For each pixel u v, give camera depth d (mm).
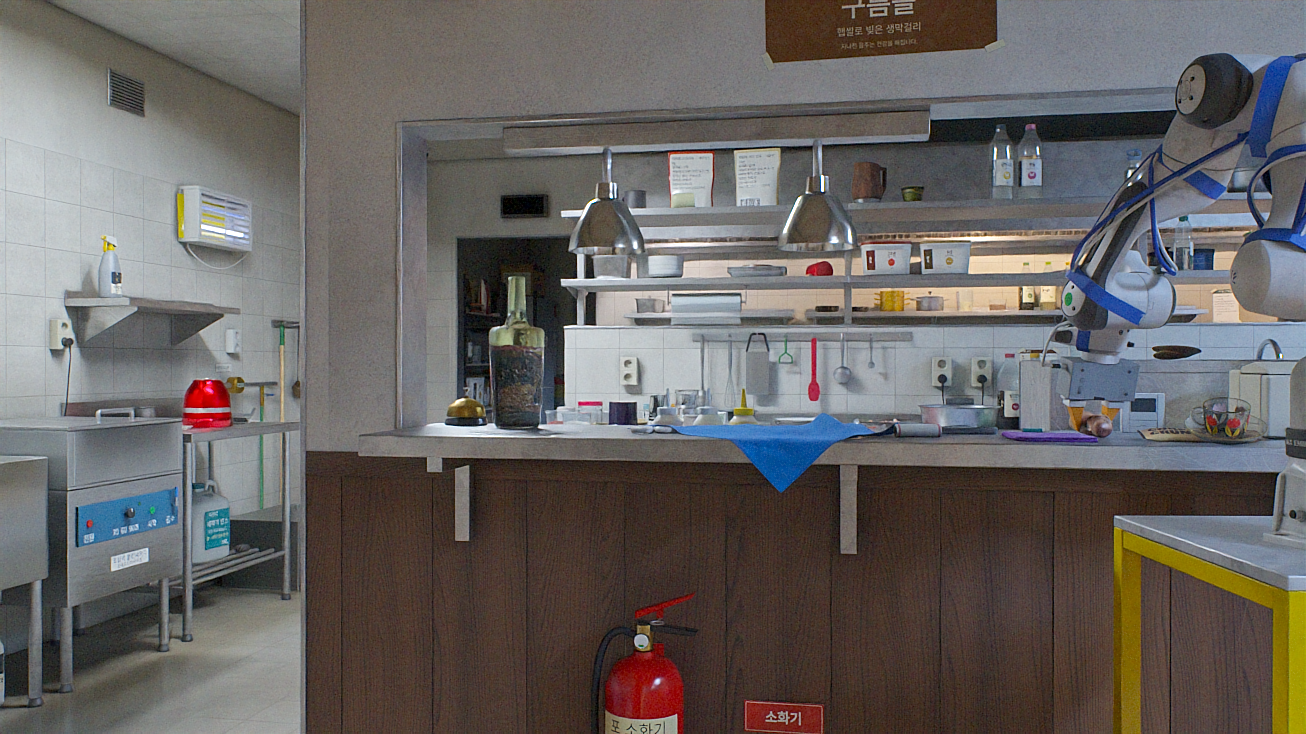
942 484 1907
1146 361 2067
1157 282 1722
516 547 2062
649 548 2013
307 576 2144
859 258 6956
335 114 2126
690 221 4664
